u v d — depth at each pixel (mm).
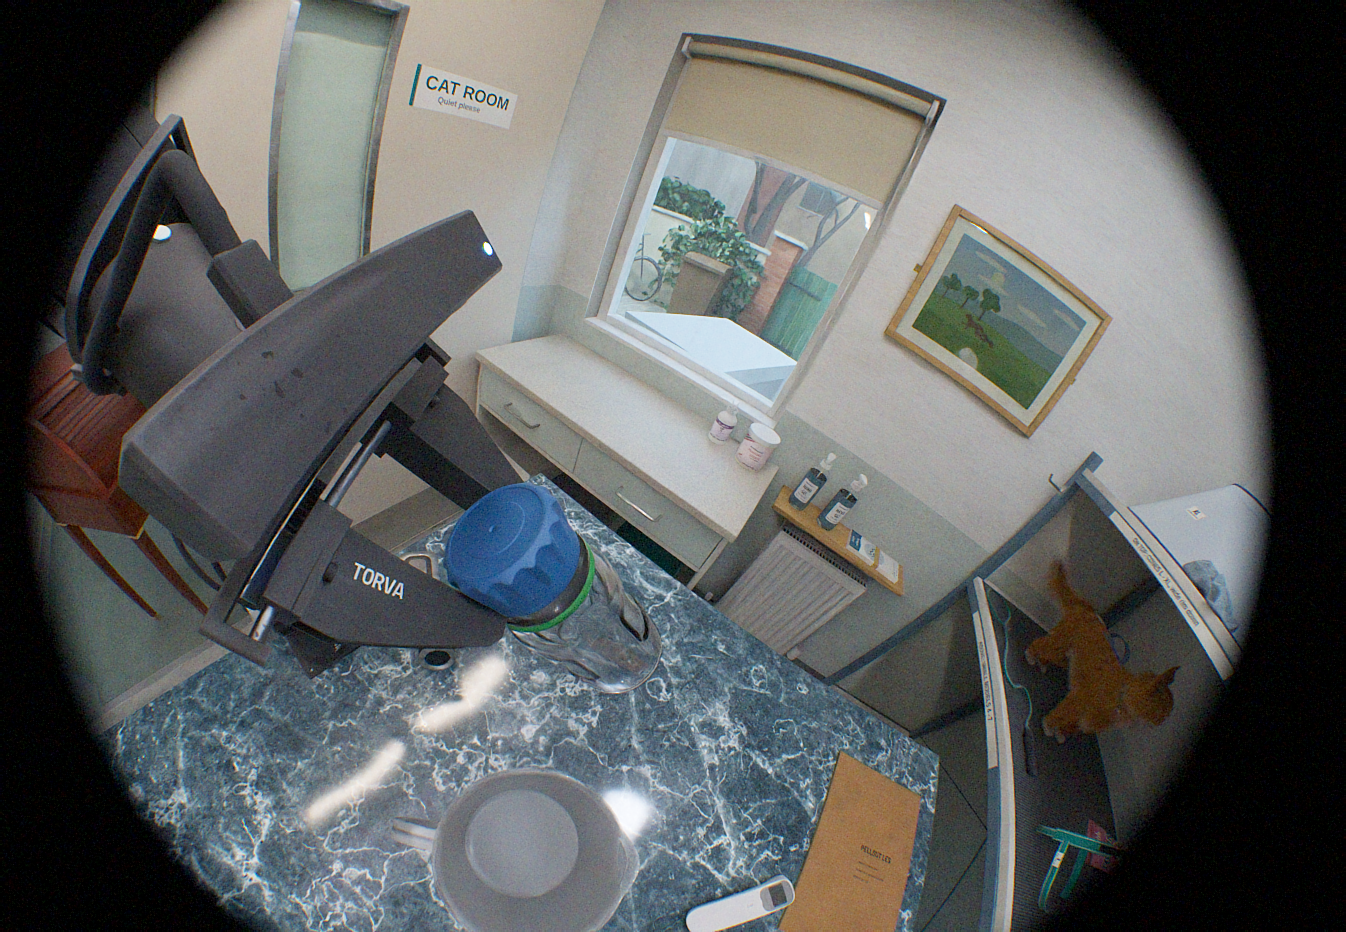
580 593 147
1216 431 371
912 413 941
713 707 492
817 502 1206
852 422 1051
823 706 535
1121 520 461
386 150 573
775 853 328
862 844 340
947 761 988
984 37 402
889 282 847
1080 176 439
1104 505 531
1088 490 605
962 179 629
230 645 55
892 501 1061
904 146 702
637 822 336
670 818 349
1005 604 836
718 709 491
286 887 135
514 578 120
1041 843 269
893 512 1070
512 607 130
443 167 712
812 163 854
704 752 432
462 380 1235
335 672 343
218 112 253
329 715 302
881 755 473
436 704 373
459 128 668
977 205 636
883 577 1024
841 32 587
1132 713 300
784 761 443
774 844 338
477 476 155
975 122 539
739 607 1430
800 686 558
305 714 287
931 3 420
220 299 65
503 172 855
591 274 1335
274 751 236
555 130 877
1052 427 712
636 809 349
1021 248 603
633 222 1245
